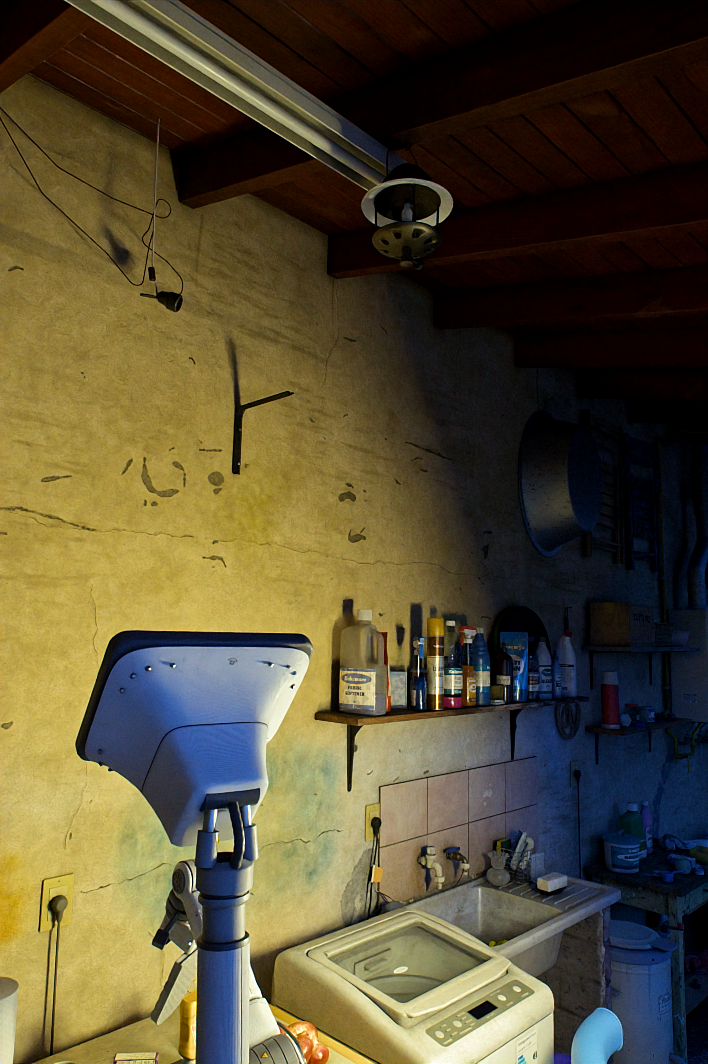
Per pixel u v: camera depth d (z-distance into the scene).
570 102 1.621
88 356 1.990
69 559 1.907
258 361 2.409
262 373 2.417
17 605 1.805
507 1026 1.860
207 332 2.274
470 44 1.489
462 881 2.914
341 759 2.527
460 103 1.488
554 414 3.769
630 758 4.059
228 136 2.072
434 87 1.543
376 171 1.680
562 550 3.714
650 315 2.472
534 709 3.412
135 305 2.104
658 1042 2.940
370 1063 1.651
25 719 1.797
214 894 0.737
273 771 2.318
